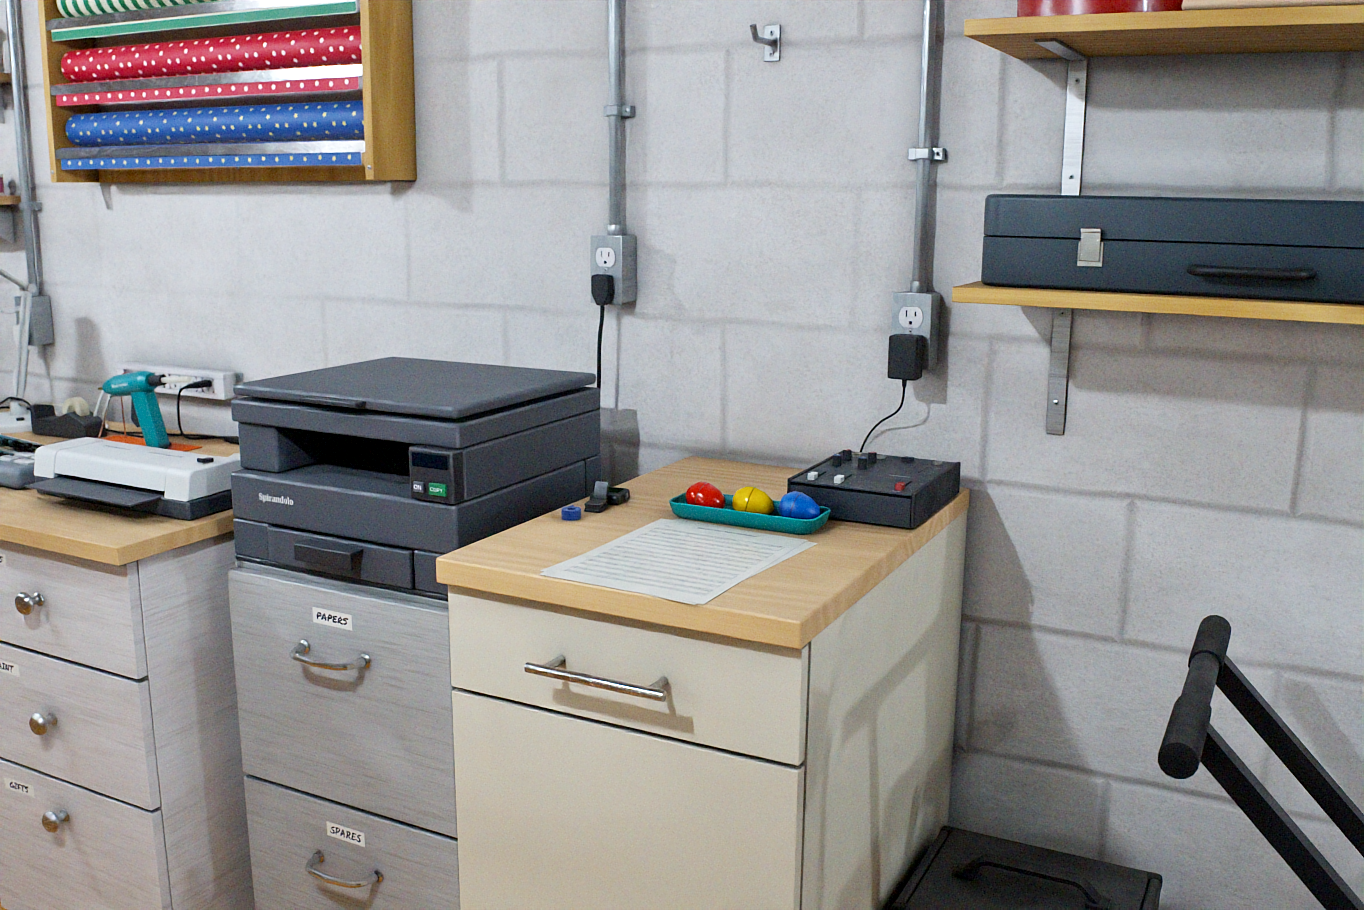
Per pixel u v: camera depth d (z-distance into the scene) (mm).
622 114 1893
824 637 1281
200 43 2176
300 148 2079
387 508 1628
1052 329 1673
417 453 1582
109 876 1833
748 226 1849
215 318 2395
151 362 2502
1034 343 1688
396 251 2161
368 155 2012
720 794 1310
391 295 2184
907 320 1711
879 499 1545
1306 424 1548
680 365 1945
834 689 1327
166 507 1793
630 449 2015
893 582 1480
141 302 2484
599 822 1391
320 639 1704
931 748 1730
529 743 1417
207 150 2178
